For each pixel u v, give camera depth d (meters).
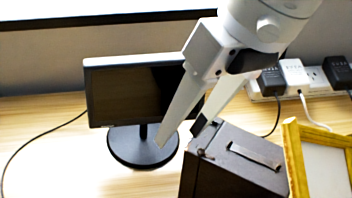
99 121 0.794
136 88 0.764
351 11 0.954
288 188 0.688
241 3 0.425
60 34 0.880
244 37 0.439
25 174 0.833
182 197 0.804
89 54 0.925
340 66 0.956
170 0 0.890
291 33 0.435
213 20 0.450
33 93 0.972
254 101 0.962
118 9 0.864
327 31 0.982
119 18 0.867
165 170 0.856
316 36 0.987
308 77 0.976
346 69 0.951
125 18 0.869
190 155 0.722
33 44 0.886
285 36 0.434
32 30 0.864
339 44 1.014
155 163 0.854
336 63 0.960
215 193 0.752
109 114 0.787
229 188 0.727
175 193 0.827
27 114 0.919
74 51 0.913
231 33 0.444
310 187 0.698
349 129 0.941
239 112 0.953
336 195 0.750
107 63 0.733
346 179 0.790
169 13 0.877
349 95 0.929
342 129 0.940
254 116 0.949
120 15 0.862
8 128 0.895
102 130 0.905
